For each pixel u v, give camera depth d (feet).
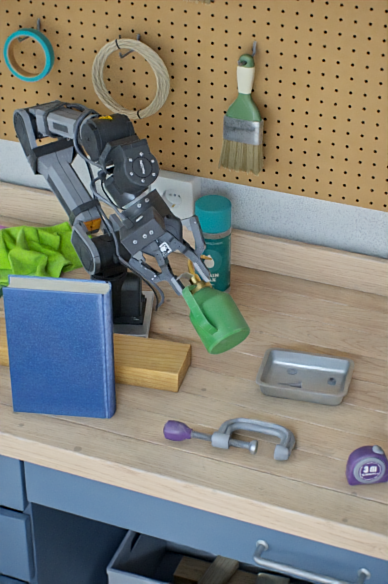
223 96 7.868
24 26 8.154
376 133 7.608
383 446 6.855
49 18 8.058
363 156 7.713
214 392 7.242
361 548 6.388
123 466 6.730
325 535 6.434
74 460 6.838
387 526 6.353
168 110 8.060
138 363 7.255
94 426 6.995
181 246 7.126
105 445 6.864
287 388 7.108
